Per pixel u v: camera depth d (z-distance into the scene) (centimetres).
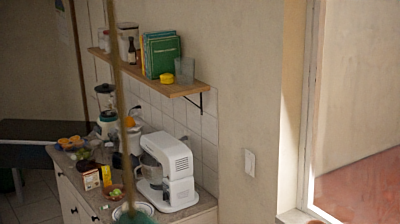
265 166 202.8
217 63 215.6
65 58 420.4
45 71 437.6
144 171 239.2
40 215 389.1
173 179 225.0
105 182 252.9
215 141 232.5
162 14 249.0
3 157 345.5
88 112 406.9
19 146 341.1
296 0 172.8
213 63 218.4
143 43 230.9
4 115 428.0
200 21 219.5
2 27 404.9
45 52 432.4
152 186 246.4
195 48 228.8
